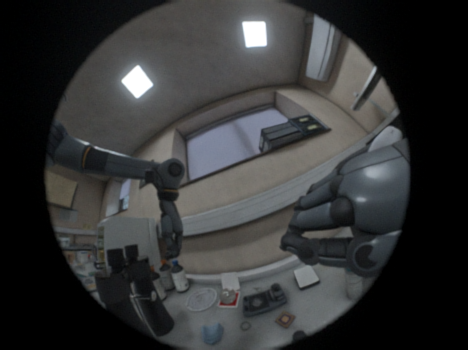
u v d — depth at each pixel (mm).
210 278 304
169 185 202
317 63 389
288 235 57
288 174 478
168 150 877
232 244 403
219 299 182
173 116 1086
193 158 1036
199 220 441
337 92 476
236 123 1111
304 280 141
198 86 847
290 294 124
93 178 1062
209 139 1102
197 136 1199
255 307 114
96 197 1046
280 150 552
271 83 969
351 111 435
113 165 128
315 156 467
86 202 757
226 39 413
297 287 138
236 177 555
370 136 284
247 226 426
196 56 525
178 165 225
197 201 553
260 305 117
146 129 1055
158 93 730
